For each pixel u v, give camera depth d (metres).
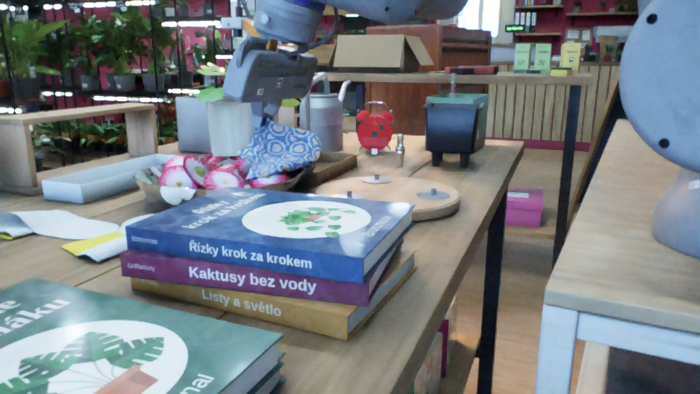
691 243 0.572
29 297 0.403
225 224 0.503
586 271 0.536
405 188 0.846
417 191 0.827
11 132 0.859
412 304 0.492
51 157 5.471
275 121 1.050
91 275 0.557
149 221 0.513
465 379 1.359
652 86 0.419
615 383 1.255
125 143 4.700
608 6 7.722
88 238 0.666
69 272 0.565
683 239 0.581
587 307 0.483
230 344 0.337
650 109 0.422
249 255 0.457
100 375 0.304
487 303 1.493
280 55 0.823
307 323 0.440
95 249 0.597
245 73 0.749
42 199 0.854
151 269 0.486
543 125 5.883
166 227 0.495
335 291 0.441
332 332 0.431
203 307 0.486
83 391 0.290
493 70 2.337
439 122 1.069
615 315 0.473
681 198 0.596
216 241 0.465
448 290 0.539
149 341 0.340
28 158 0.860
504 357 1.834
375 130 1.234
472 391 1.648
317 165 1.098
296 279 0.448
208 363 0.316
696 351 0.451
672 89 0.410
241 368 0.311
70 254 0.616
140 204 0.824
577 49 2.381
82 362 0.317
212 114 1.017
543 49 2.538
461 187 0.930
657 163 1.076
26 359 0.320
